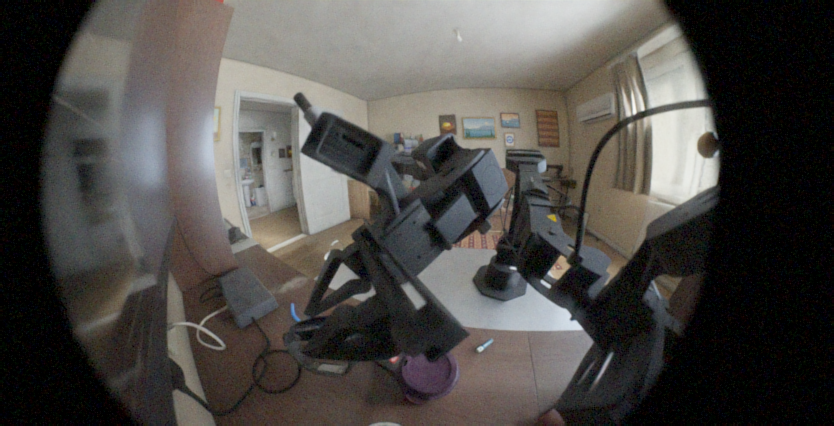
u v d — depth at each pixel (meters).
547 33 0.796
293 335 0.093
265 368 0.158
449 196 0.131
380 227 0.113
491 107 2.701
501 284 0.397
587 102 1.135
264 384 0.133
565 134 1.982
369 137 0.091
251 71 1.485
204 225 0.386
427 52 1.773
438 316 0.054
